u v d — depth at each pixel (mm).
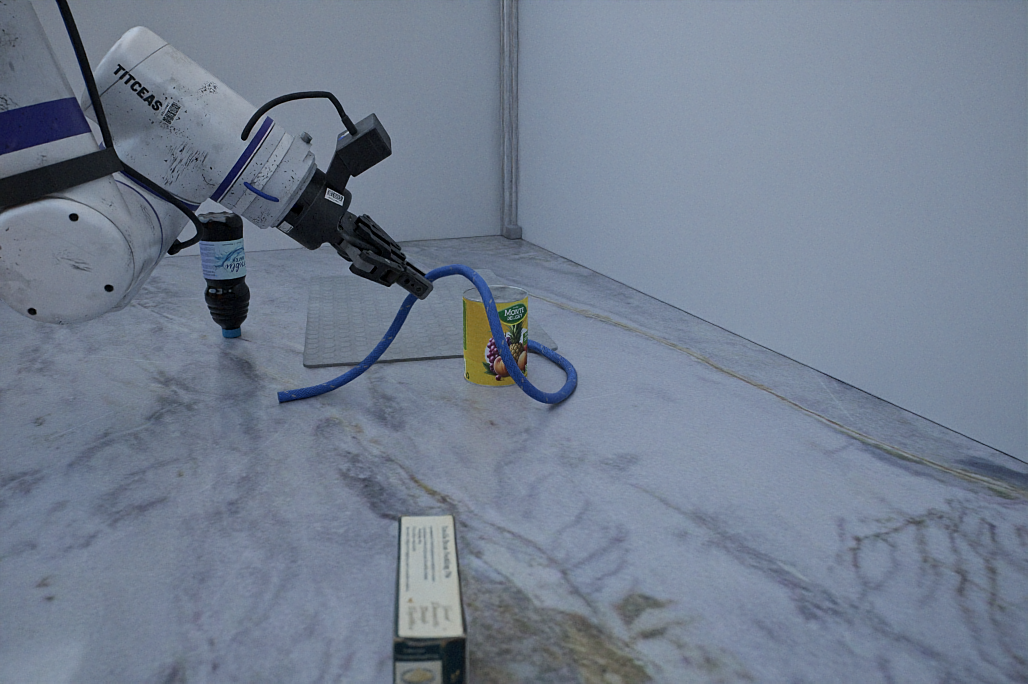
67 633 507
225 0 1497
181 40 1489
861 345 901
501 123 1752
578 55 1449
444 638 371
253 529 622
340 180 809
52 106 596
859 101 867
